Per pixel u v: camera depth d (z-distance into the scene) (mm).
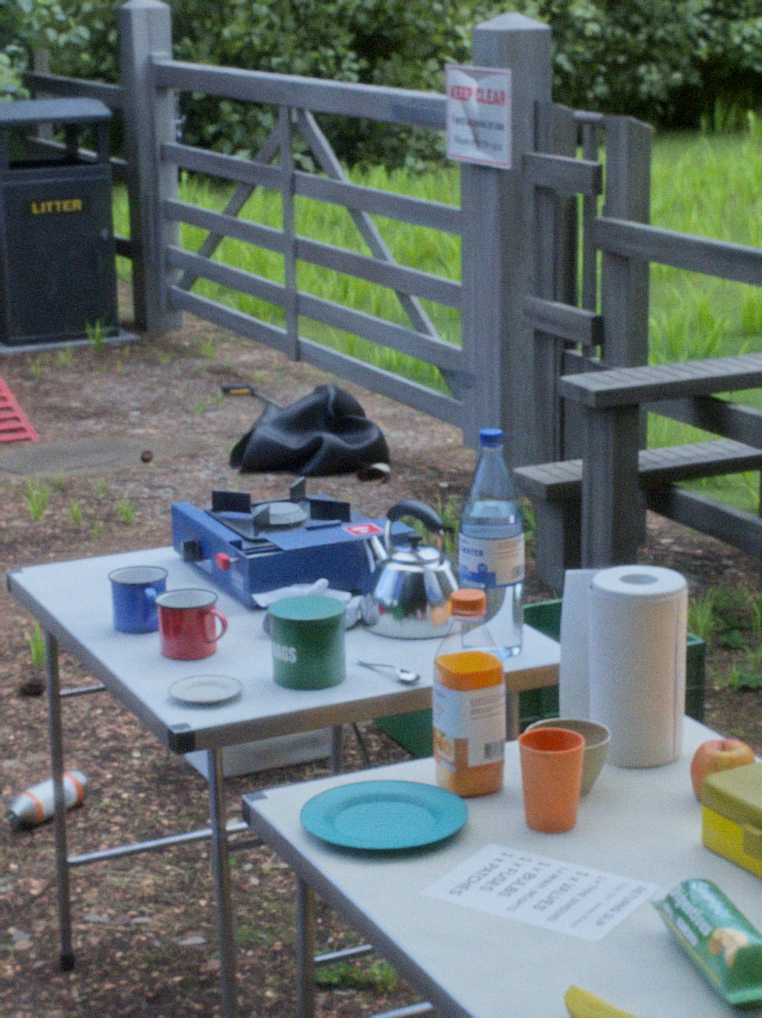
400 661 2881
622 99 18967
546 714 4284
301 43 14205
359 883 2204
